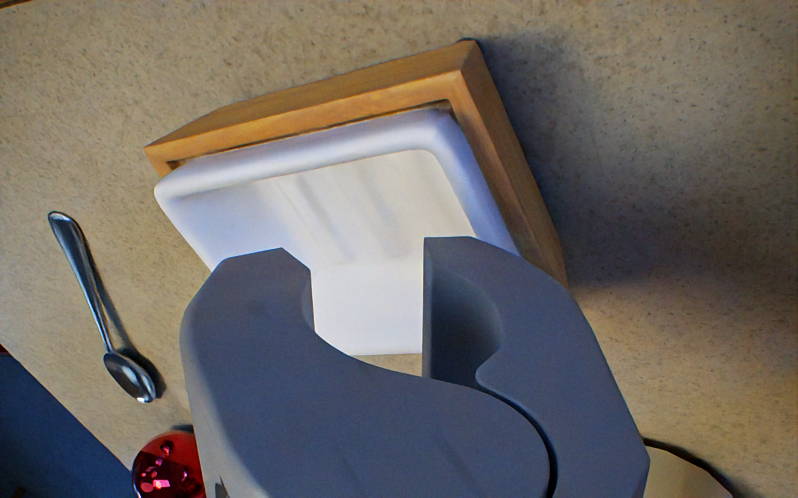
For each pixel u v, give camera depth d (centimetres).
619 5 23.9
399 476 13.4
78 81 33.8
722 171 27.0
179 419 55.4
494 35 26.0
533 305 17.4
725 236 28.9
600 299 33.4
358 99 25.0
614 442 14.0
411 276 31.9
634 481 13.3
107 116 34.9
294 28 28.3
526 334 16.5
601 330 34.7
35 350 54.7
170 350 48.5
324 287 34.0
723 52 23.9
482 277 18.8
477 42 26.4
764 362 33.0
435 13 26.1
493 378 15.4
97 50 32.2
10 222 43.7
